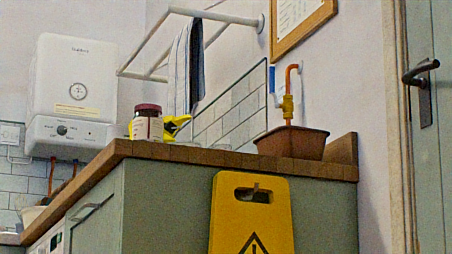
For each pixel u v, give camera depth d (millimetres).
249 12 3003
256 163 2109
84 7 4188
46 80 3738
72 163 3971
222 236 1999
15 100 3969
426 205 1914
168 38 3873
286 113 2517
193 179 2061
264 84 2791
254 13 2959
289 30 2644
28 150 3816
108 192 2131
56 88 3743
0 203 3823
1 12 4051
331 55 2403
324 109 2408
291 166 2137
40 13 4110
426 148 1937
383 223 2066
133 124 2105
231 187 2038
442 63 1915
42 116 3699
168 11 2795
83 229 2384
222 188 2030
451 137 1857
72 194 2399
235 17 2856
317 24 2464
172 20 3845
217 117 3161
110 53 3861
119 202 2023
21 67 4016
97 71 3821
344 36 2344
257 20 2880
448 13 1914
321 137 2204
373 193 2122
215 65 3266
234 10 3140
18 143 3901
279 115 2682
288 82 2548
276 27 2739
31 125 3765
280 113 2677
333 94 2368
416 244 1933
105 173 2173
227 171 2046
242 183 2050
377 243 2081
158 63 3233
